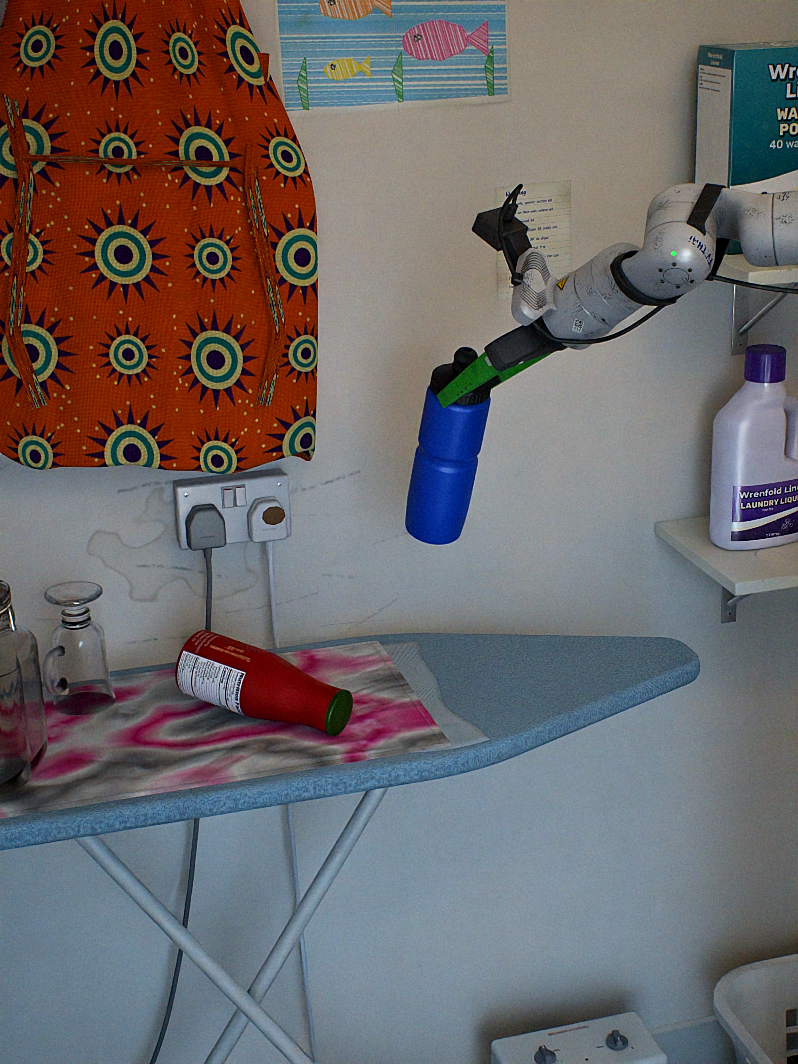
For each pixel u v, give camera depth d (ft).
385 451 7.374
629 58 7.116
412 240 7.105
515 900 8.323
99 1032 7.902
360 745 6.321
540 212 7.221
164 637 7.362
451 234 7.144
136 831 7.623
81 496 7.057
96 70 6.281
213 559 7.310
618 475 7.732
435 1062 8.503
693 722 8.282
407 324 7.217
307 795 6.114
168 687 6.848
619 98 7.160
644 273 5.413
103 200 6.470
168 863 7.720
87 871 7.618
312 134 6.846
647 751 8.261
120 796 6.006
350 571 7.510
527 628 7.854
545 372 7.467
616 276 5.503
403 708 6.606
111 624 7.274
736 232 5.433
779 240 5.252
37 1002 7.760
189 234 6.627
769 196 5.296
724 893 8.675
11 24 6.164
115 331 6.646
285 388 6.926
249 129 6.540
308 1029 8.225
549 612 7.859
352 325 7.150
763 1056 7.740
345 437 7.302
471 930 8.307
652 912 8.584
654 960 8.686
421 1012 8.380
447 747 6.292
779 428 7.312
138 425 6.805
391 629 7.658
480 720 6.501
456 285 7.223
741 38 7.227
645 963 8.676
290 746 6.329
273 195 6.656
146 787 6.059
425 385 7.329
